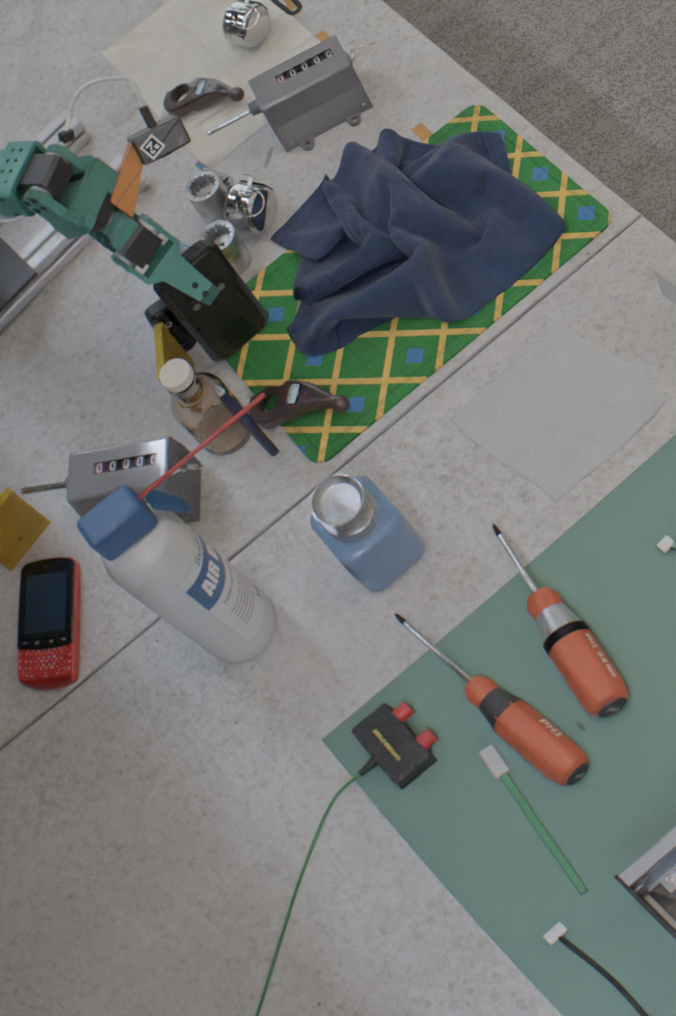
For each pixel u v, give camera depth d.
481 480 1.142
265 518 1.152
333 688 1.054
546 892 0.935
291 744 1.031
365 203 1.305
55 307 1.319
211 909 0.956
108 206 1.111
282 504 1.157
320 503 1.048
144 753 1.040
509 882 0.943
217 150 1.400
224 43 1.487
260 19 1.460
